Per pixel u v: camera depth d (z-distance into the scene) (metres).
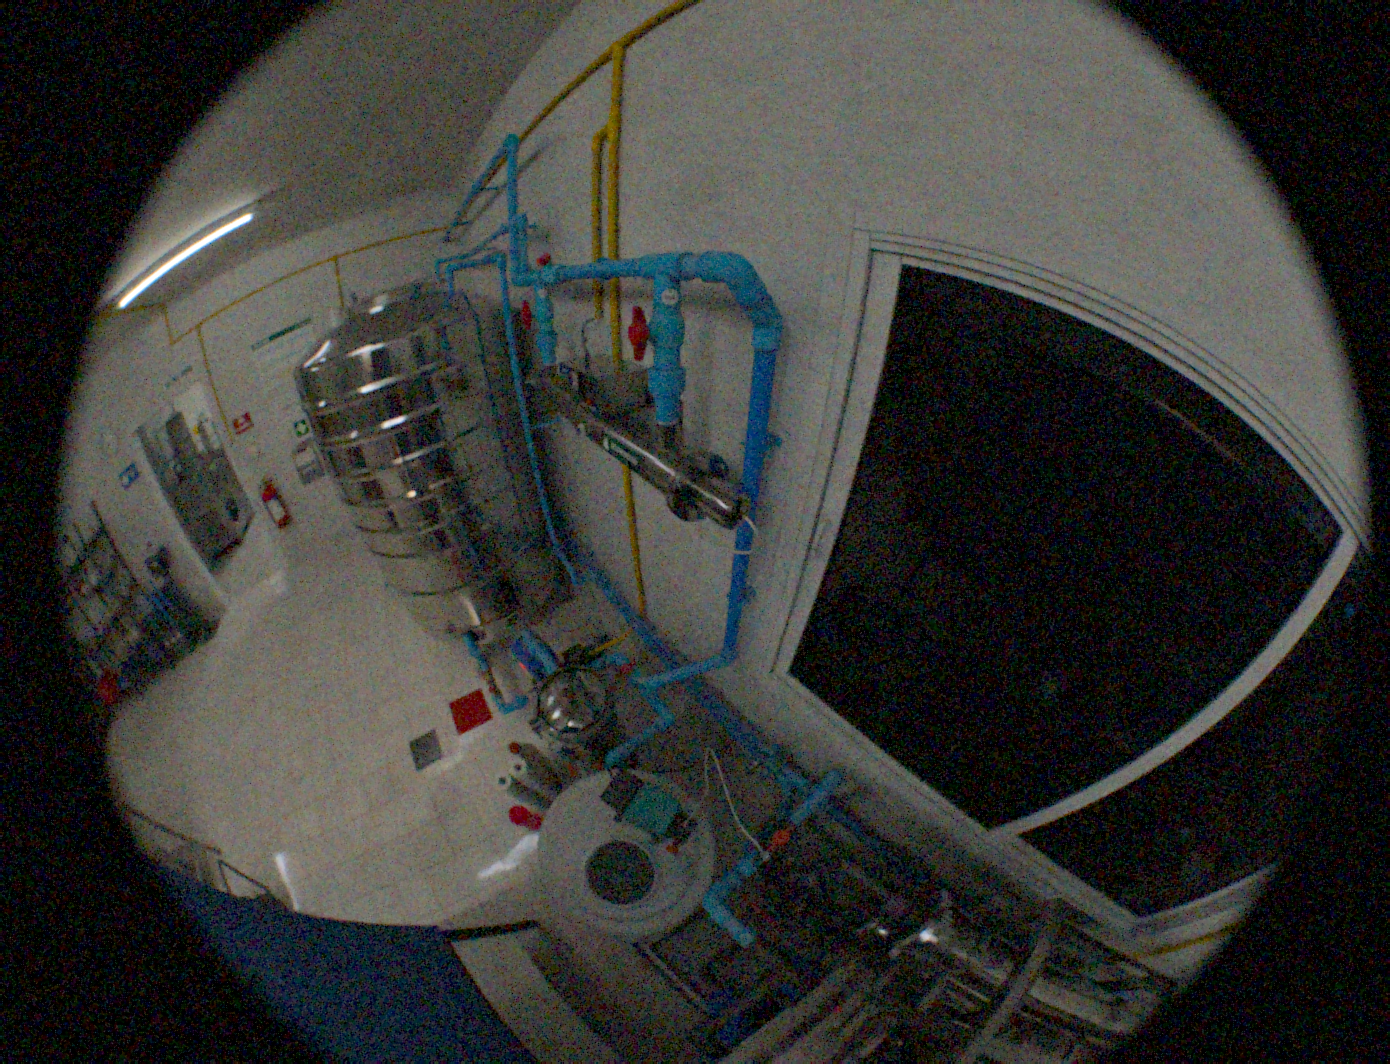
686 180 0.493
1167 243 0.103
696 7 0.234
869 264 0.377
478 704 1.544
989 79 0.129
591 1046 0.398
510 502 1.433
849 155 0.304
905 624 0.578
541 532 1.736
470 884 0.950
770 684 0.964
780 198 0.404
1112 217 0.138
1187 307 0.116
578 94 0.532
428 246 1.957
